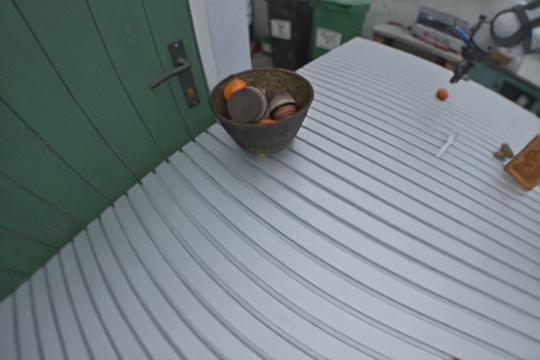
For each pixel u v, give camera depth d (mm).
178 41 414
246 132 315
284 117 405
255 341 178
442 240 279
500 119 581
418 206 333
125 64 331
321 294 239
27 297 130
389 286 233
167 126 503
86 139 307
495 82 1161
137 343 146
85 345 122
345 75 705
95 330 139
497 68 1096
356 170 411
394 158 428
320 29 1759
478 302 188
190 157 404
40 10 149
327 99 580
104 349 126
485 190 349
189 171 376
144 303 196
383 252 274
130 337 148
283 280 245
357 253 278
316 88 624
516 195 329
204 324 186
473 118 568
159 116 467
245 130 307
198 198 334
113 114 350
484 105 654
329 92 610
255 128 300
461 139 479
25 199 202
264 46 2829
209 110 620
